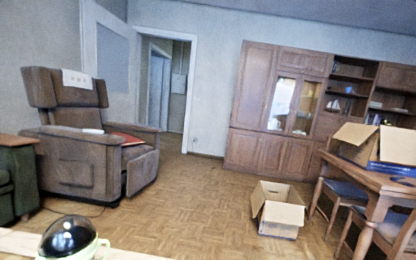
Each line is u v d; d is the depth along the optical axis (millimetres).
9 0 1578
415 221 849
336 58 2707
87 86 1719
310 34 2868
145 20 2969
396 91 2728
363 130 1190
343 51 2892
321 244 1507
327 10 2509
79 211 1436
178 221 1506
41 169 1399
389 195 909
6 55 1618
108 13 2385
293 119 2787
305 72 2631
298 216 1406
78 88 1637
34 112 1905
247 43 2594
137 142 1765
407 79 2571
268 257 1282
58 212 1383
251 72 2677
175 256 1169
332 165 1527
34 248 371
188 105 3215
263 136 2733
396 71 2557
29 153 1169
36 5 1772
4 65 1615
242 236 1451
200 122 3283
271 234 1494
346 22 2726
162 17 2944
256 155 2804
